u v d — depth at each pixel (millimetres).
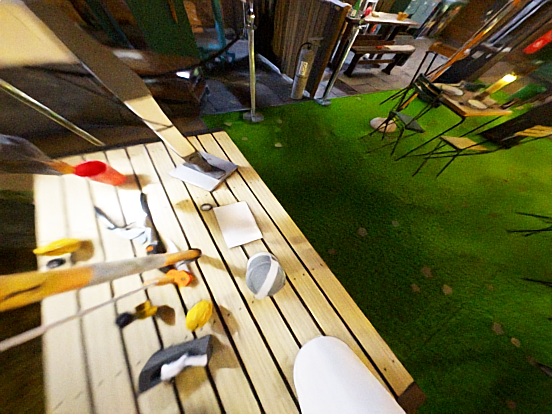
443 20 4842
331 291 472
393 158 1951
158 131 356
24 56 183
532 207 1828
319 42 1827
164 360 326
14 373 454
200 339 371
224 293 434
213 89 2177
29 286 124
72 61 1376
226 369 362
